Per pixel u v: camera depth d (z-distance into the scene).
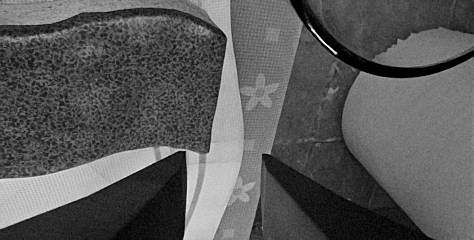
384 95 1.434
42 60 0.207
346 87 1.510
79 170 0.270
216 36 0.238
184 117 0.255
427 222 1.365
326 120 1.544
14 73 0.204
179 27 0.228
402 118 1.384
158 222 0.101
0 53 0.197
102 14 0.211
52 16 0.209
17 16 0.204
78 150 0.236
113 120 0.236
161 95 0.242
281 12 0.279
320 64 1.412
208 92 0.254
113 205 0.089
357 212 0.099
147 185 0.101
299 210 0.099
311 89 1.446
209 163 0.311
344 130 1.583
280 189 0.111
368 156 1.511
